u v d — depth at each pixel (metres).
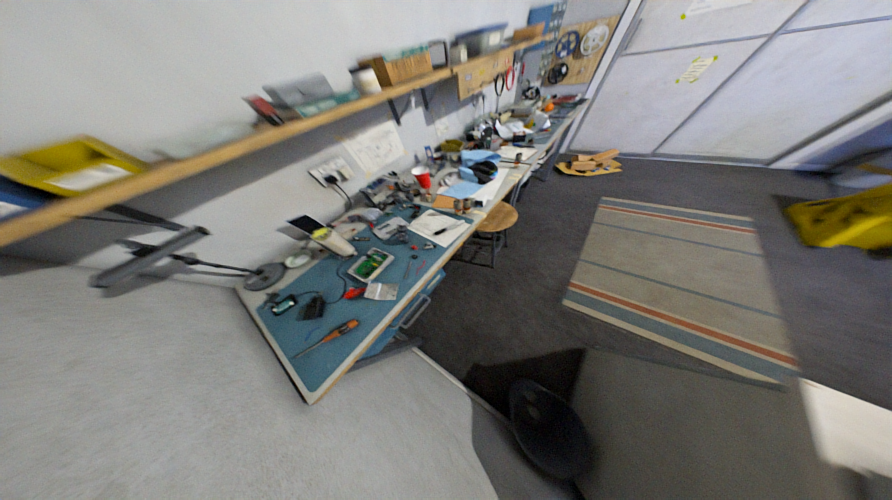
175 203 0.445
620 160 2.017
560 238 1.445
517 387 0.796
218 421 0.269
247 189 0.534
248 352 0.413
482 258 1.442
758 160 1.602
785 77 1.232
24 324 0.254
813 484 0.268
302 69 0.498
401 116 0.767
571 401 0.821
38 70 0.280
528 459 0.623
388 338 0.577
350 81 0.596
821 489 0.262
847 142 1.296
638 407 0.551
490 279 1.307
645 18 1.282
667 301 1.026
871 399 0.696
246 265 0.629
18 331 0.244
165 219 0.445
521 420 0.793
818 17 1.038
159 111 0.371
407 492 0.318
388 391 0.557
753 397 0.367
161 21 0.330
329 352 0.410
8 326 0.243
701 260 1.145
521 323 1.080
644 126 1.757
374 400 0.487
